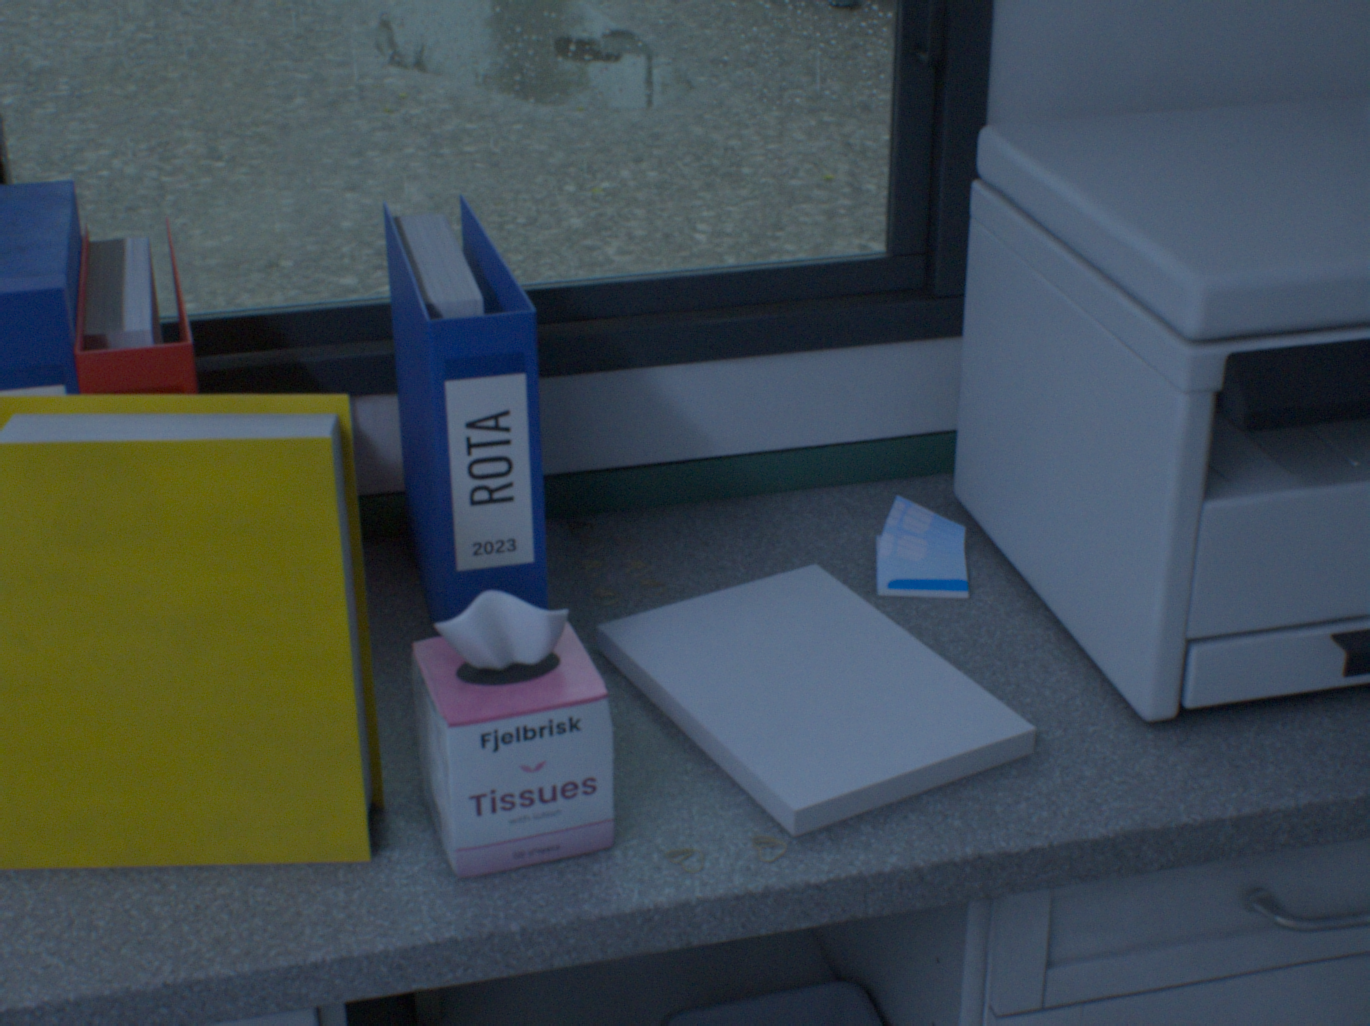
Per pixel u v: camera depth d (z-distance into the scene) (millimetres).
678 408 1820
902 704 1502
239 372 1698
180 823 1351
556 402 1789
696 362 1799
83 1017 1255
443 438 1445
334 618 1283
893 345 1845
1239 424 1368
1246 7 1781
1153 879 1474
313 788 1341
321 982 1286
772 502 1860
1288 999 1563
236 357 1712
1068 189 1535
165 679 1300
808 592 1659
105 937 1299
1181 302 1366
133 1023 1266
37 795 1337
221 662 1295
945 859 1368
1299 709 1534
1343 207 1481
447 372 1423
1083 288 1519
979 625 1653
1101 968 1501
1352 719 1521
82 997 1248
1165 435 1412
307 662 1297
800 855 1372
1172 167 1574
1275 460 1488
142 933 1302
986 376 1735
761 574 1735
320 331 1718
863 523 1820
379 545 1789
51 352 1364
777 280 1799
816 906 1357
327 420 1279
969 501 1810
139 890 1343
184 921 1313
